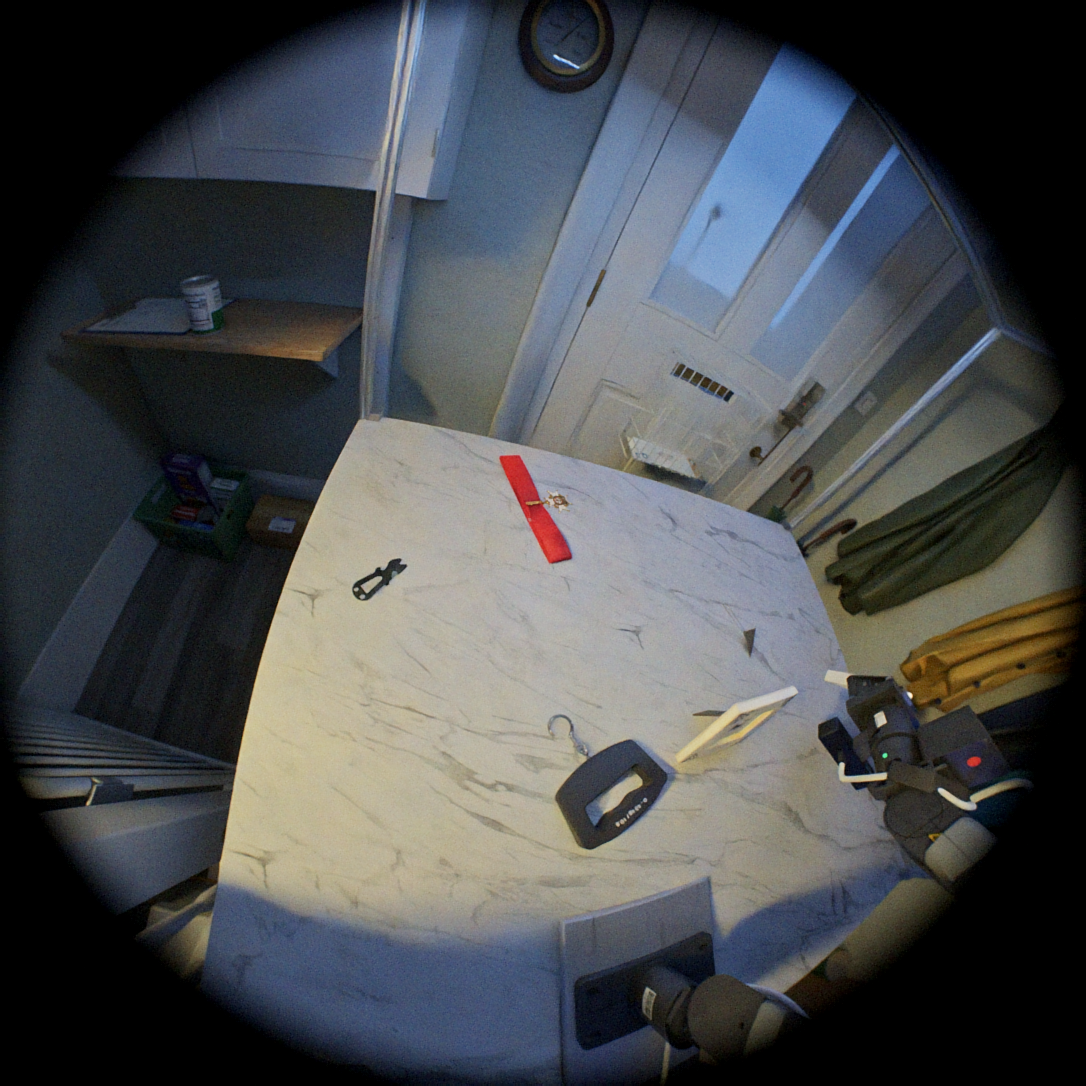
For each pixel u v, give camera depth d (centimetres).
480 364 84.6
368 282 38.8
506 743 36.0
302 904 18.9
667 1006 15.6
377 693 34.7
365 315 42.9
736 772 40.6
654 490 74.0
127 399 66.4
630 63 28.5
